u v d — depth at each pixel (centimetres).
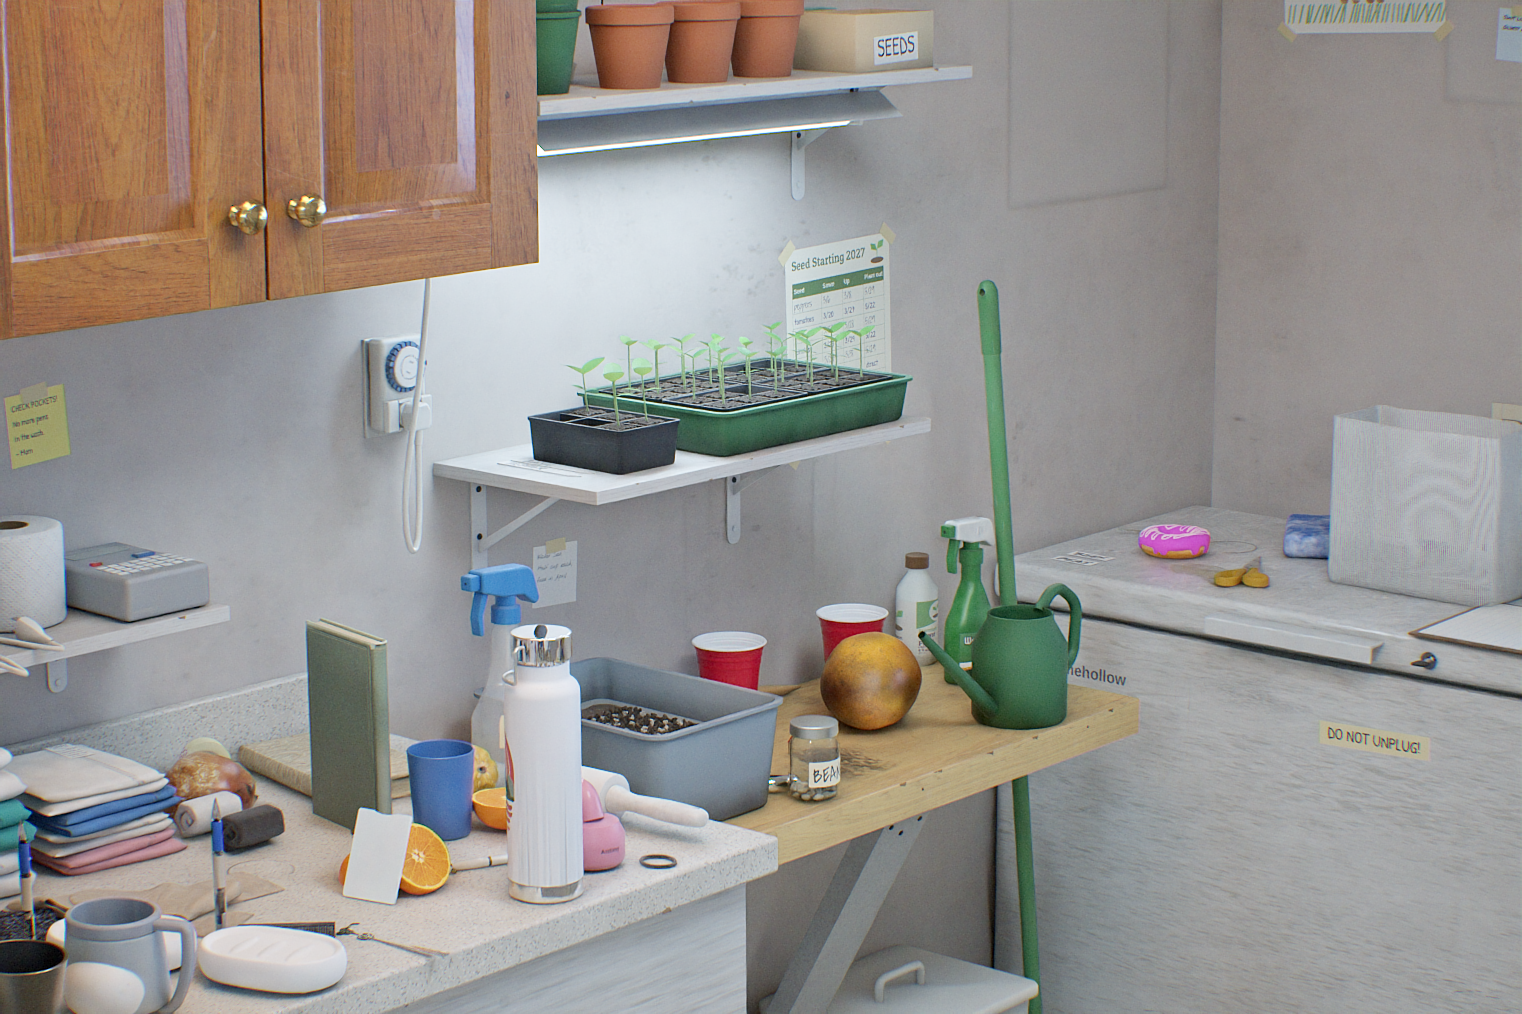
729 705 367.5
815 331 387.2
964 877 454.5
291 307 344.0
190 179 291.8
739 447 365.9
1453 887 404.0
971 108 432.0
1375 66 460.0
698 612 402.3
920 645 426.6
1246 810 424.5
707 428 364.9
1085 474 464.3
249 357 340.4
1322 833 416.7
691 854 311.5
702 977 314.9
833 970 394.4
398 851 296.9
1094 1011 447.5
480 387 367.7
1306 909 420.2
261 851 312.1
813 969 389.7
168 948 275.5
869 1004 417.7
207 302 294.3
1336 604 418.8
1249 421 484.8
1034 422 452.8
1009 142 439.6
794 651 418.1
